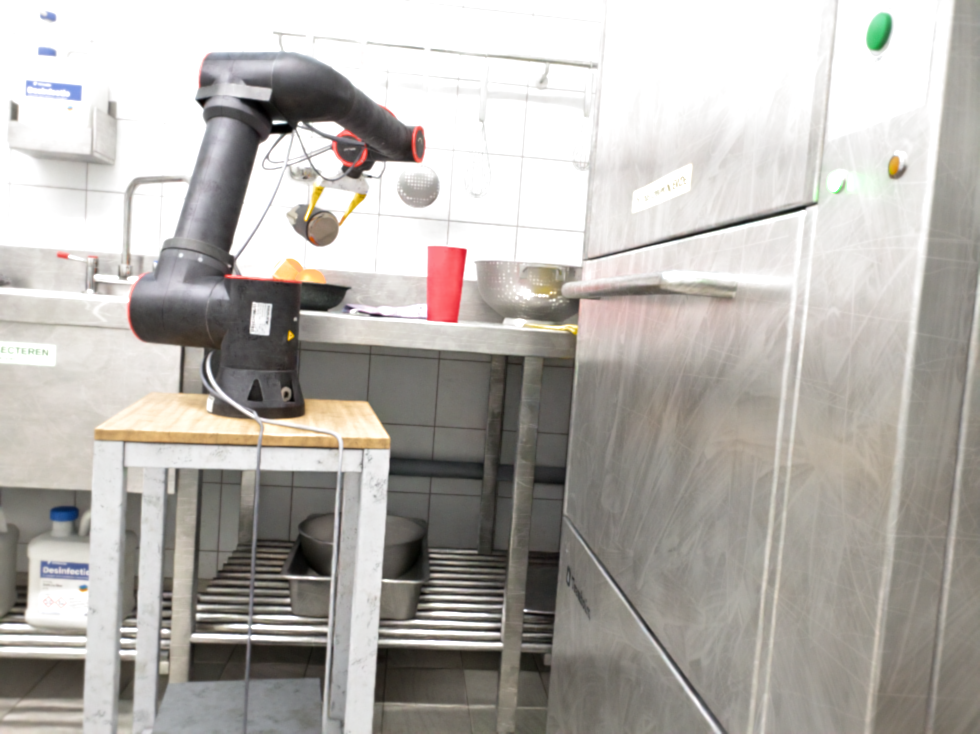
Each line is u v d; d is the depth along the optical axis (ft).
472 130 7.649
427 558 6.331
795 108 2.004
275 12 7.389
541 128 7.712
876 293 1.591
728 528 2.226
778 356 1.993
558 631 4.377
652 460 2.937
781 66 2.099
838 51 1.796
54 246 7.358
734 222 2.367
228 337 4.047
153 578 4.701
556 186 7.771
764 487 2.023
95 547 3.483
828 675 1.673
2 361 5.092
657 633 2.758
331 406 4.670
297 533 7.787
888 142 1.584
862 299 1.639
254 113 4.498
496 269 6.545
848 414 1.662
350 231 7.611
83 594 5.597
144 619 4.709
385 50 7.513
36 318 5.043
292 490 7.757
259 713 4.387
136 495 7.607
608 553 3.458
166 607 6.300
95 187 7.354
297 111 4.545
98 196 7.362
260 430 3.613
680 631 2.541
